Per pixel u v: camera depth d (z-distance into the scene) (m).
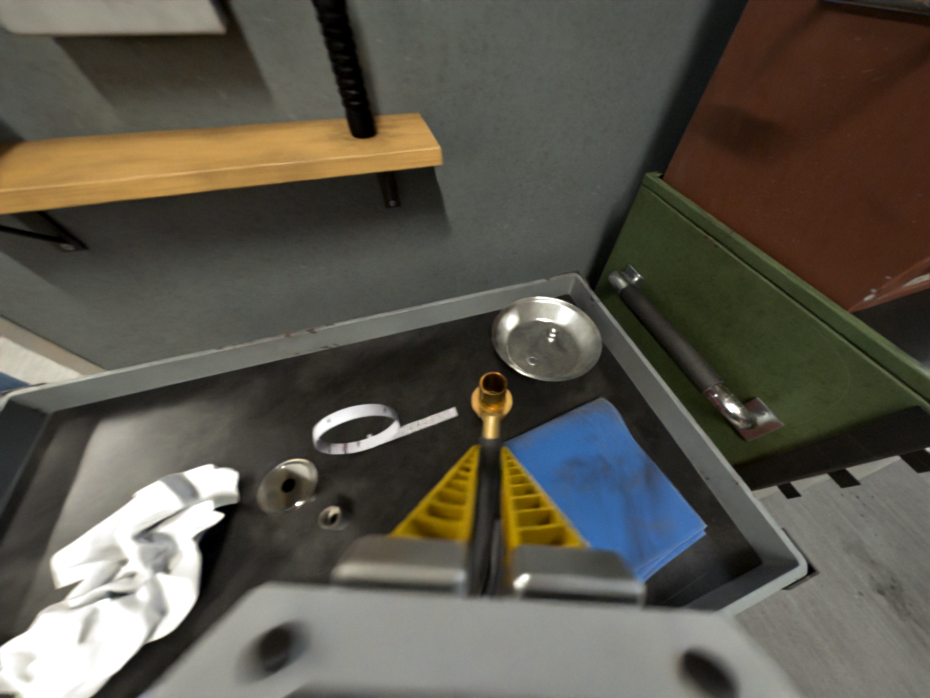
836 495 1.127
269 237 0.426
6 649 0.205
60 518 0.288
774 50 0.304
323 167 0.291
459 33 0.326
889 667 0.857
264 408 0.360
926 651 0.880
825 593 0.952
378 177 0.408
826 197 0.296
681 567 0.282
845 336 0.296
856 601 0.943
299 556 0.277
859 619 0.917
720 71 0.352
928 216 0.243
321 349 0.413
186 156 0.278
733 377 0.415
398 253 0.514
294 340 0.385
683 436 0.343
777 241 0.342
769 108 0.319
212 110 0.311
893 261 0.266
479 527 0.160
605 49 0.381
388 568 0.057
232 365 0.384
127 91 0.284
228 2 0.264
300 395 0.372
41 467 0.313
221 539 0.283
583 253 0.664
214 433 0.341
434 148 0.310
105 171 0.256
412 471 0.324
